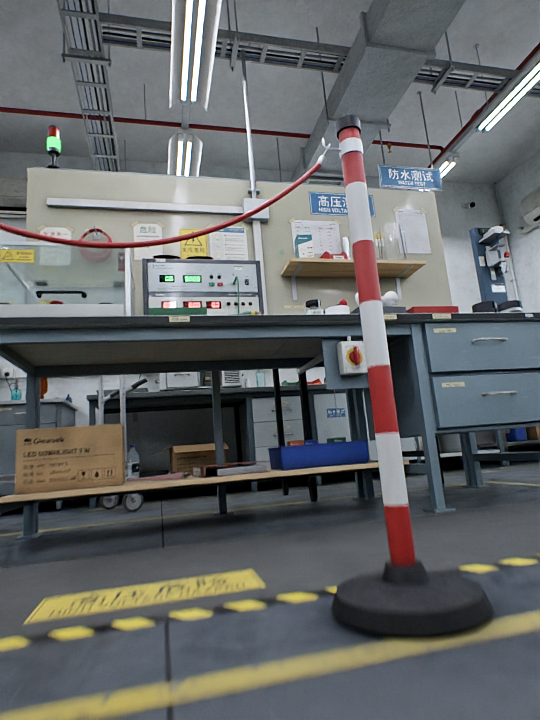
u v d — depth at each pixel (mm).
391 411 822
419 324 1984
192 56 2758
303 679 572
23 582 1183
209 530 1821
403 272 2724
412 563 774
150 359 2259
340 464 2027
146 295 2006
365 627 689
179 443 4183
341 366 1862
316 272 2624
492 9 3327
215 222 2615
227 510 2444
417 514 1793
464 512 1717
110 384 4154
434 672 562
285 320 1804
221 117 4166
